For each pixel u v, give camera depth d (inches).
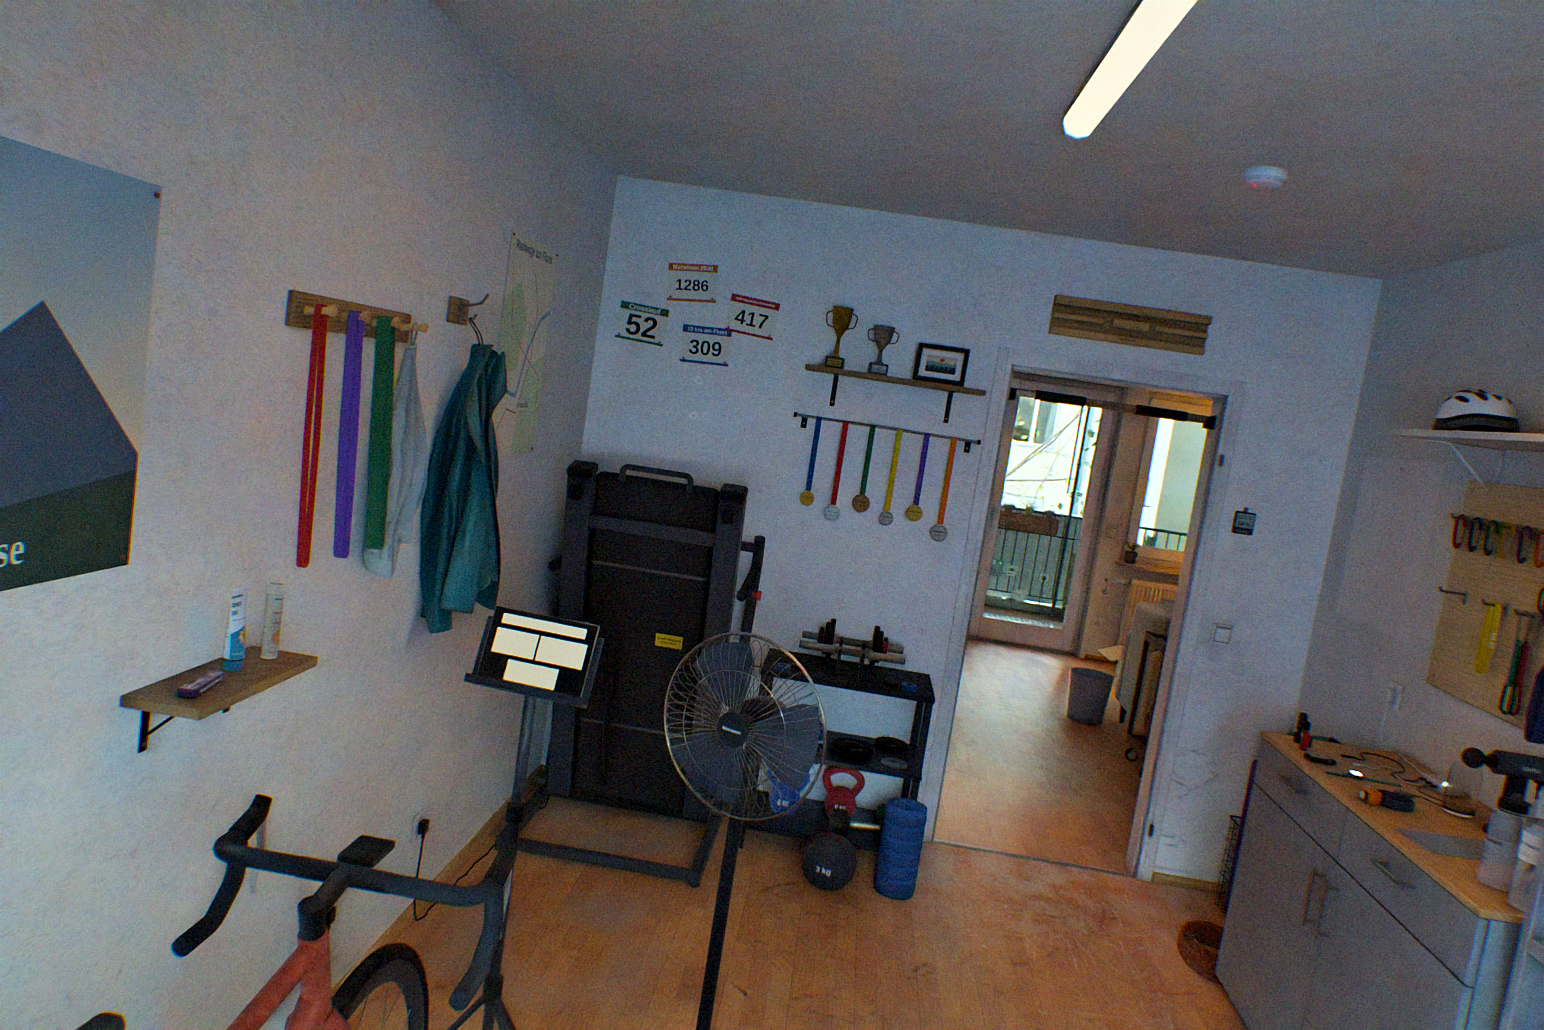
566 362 166.38
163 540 75.17
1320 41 81.00
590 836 166.52
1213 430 176.30
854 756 169.09
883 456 179.36
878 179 152.27
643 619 162.50
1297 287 171.62
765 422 180.49
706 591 160.29
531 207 139.57
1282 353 172.69
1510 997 87.86
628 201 179.18
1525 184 109.10
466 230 119.63
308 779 102.54
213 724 84.97
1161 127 108.25
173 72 68.77
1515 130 93.88
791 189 169.04
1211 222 147.92
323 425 94.84
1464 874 99.03
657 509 156.68
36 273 60.16
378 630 113.03
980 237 175.00
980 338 176.39
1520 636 121.32
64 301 62.53
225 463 81.08
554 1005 121.32
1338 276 170.97
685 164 161.96
